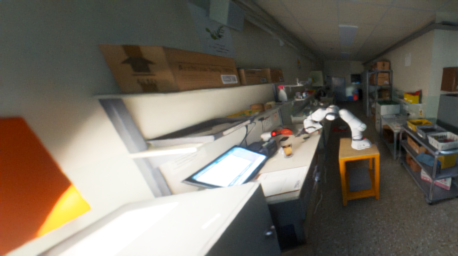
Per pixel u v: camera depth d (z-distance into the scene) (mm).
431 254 965
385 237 1068
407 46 2315
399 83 2740
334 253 974
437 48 1708
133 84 508
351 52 4228
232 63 828
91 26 462
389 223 1170
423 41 1866
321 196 1437
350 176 1485
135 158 528
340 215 1240
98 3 478
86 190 433
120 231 416
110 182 478
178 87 543
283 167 962
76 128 424
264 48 1513
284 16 1690
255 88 1309
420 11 1586
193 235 404
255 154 986
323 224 1166
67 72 416
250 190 566
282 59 1963
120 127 494
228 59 800
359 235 1083
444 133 1389
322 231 1113
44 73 383
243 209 500
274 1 1354
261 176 873
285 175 880
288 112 2047
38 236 306
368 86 3844
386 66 3017
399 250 988
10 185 284
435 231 1107
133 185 528
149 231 416
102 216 458
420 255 960
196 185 648
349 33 2297
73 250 371
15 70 350
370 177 1563
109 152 480
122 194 501
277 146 1254
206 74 660
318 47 3474
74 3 434
